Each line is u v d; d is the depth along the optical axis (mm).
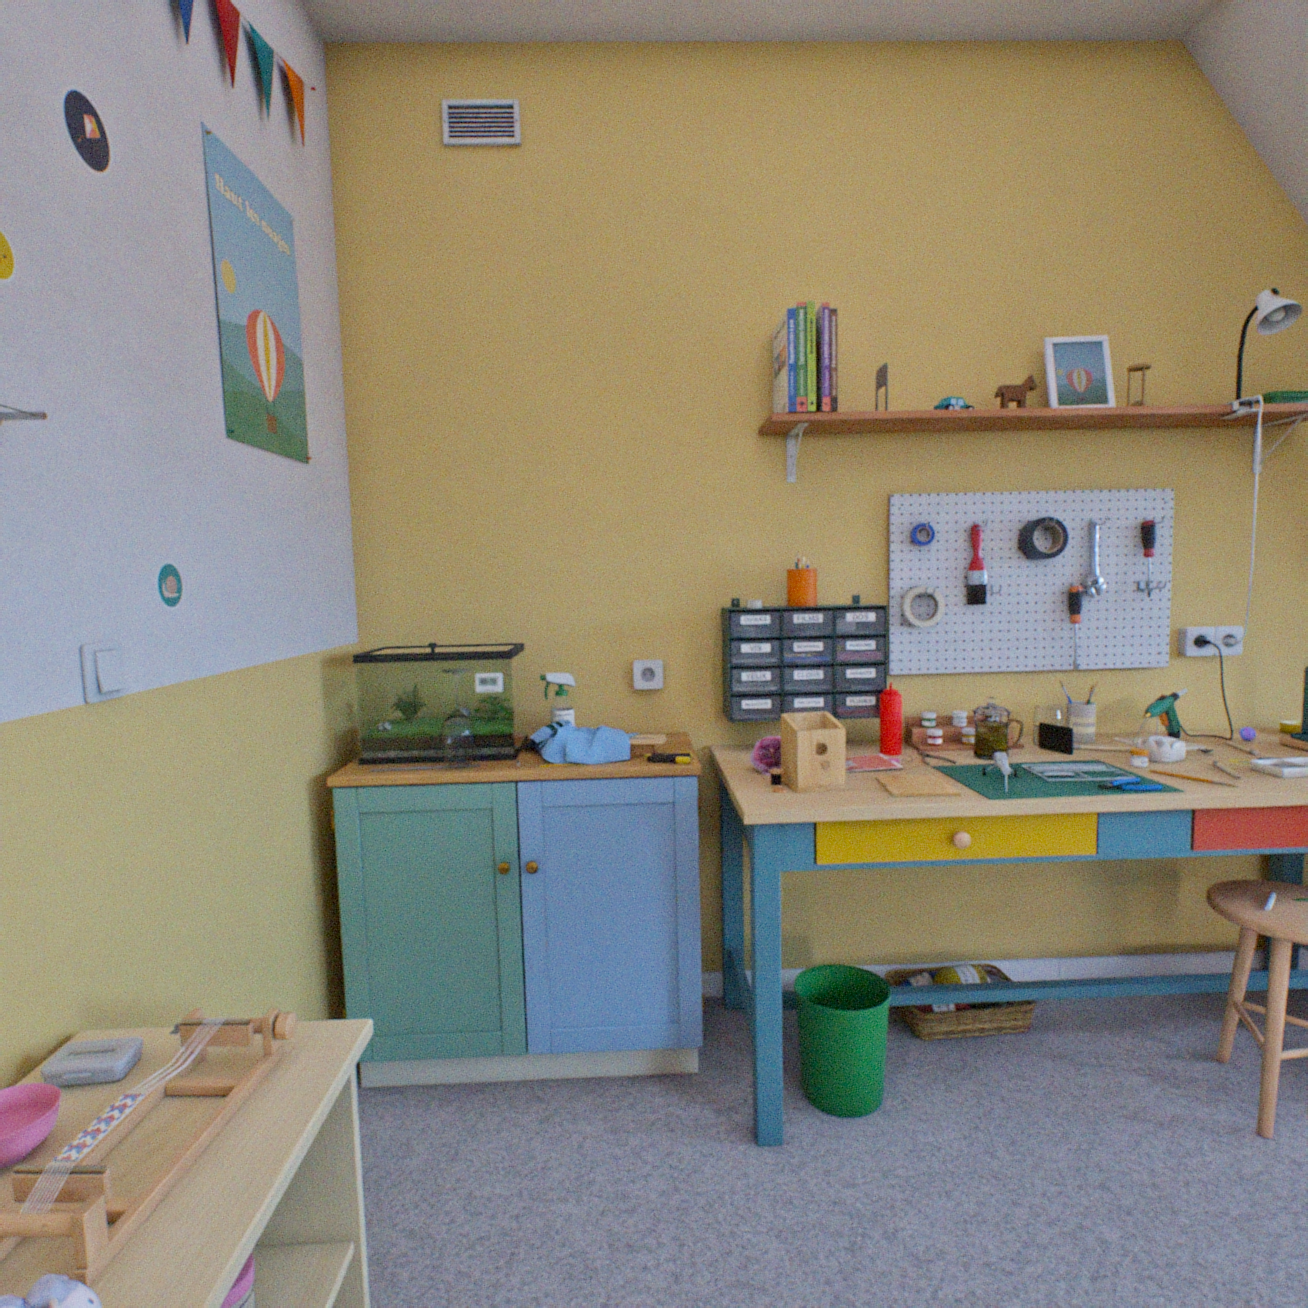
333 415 2085
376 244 2134
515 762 1941
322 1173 1058
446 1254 1460
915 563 2235
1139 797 1656
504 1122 1814
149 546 1260
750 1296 1359
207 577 1433
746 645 2109
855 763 1995
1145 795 1669
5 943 950
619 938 1897
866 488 2235
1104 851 1691
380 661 1934
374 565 2208
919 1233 1481
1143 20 2080
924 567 2237
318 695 1931
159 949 1257
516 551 2218
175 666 1324
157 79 1318
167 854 1286
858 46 2132
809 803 1670
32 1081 946
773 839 1658
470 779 1841
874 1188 1592
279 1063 969
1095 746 2097
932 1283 1376
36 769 1007
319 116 2043
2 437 967
